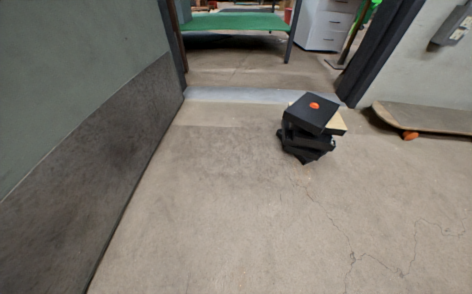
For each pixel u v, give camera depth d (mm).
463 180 443
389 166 491
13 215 172
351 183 453
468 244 318
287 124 505
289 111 415
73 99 245
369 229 363
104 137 320
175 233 370
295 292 289
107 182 336
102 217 324
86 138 278
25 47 170
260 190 446
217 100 752
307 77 939
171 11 696
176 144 568
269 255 338
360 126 630
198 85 867
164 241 357
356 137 585
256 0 6679
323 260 325
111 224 350
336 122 428
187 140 580
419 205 396
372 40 528
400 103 610
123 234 364
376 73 562
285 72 983
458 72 500
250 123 640
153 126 509
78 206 267
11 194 170
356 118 667
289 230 373
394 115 549
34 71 184
